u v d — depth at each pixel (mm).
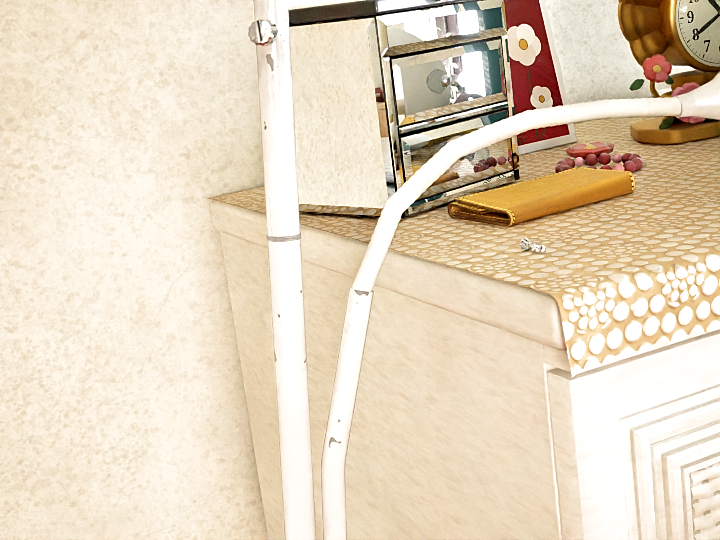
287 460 670
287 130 635
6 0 890
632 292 556
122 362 976
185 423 1010
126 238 961
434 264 643
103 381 971
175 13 952
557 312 543
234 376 1025
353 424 807
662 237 624
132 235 963
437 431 693
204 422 1018
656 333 565
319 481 891
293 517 676
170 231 978
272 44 625
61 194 931
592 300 546
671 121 922
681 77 950
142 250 969
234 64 982
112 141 944
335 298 787
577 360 543
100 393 971
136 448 993
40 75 910
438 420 689
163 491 1010
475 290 604
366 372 768
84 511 980
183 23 956
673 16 914
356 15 740
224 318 1012
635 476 593
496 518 651
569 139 999
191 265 991
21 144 911
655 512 606
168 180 970
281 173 638
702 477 612
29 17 900
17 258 923
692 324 576
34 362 942
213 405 1020
